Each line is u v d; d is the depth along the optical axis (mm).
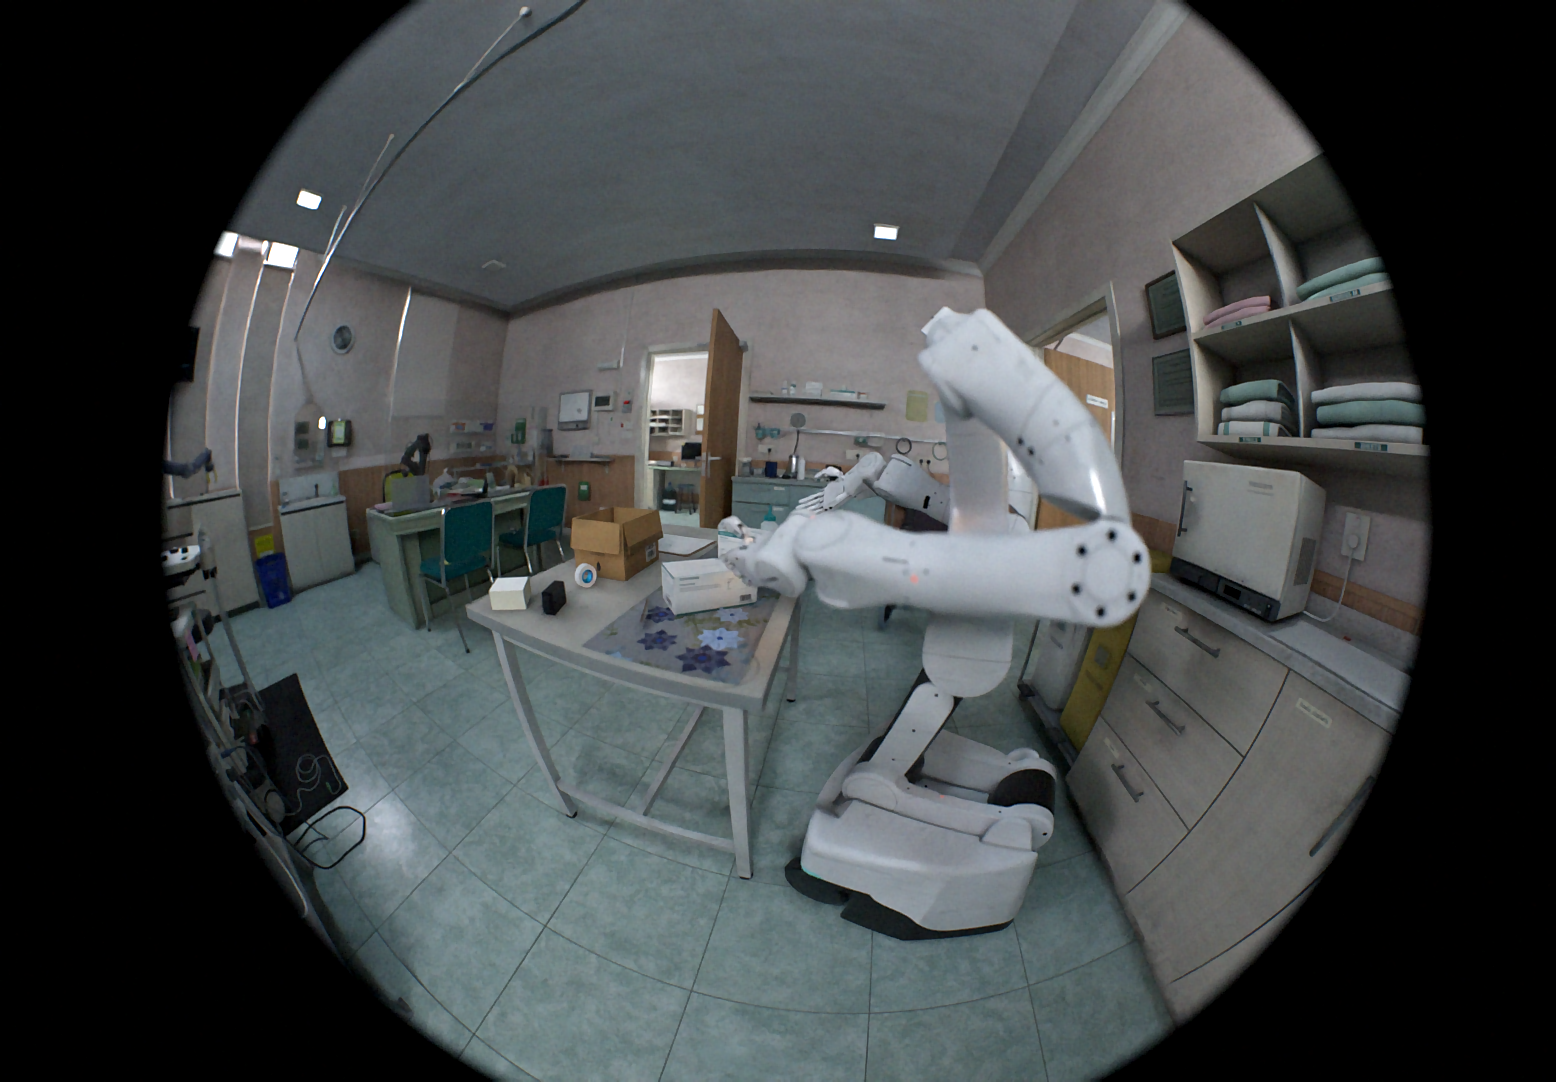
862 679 1780
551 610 631
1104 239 1071
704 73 768
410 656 1109
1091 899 352
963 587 311
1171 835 265
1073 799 769
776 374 3472
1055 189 1329
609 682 1522
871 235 2420
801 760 1196
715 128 1210
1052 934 303
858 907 485
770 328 3405
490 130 643
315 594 991
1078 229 1269
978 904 391
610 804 690
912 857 475
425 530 1533
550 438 3864
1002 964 274
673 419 6174
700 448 6189
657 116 1030
